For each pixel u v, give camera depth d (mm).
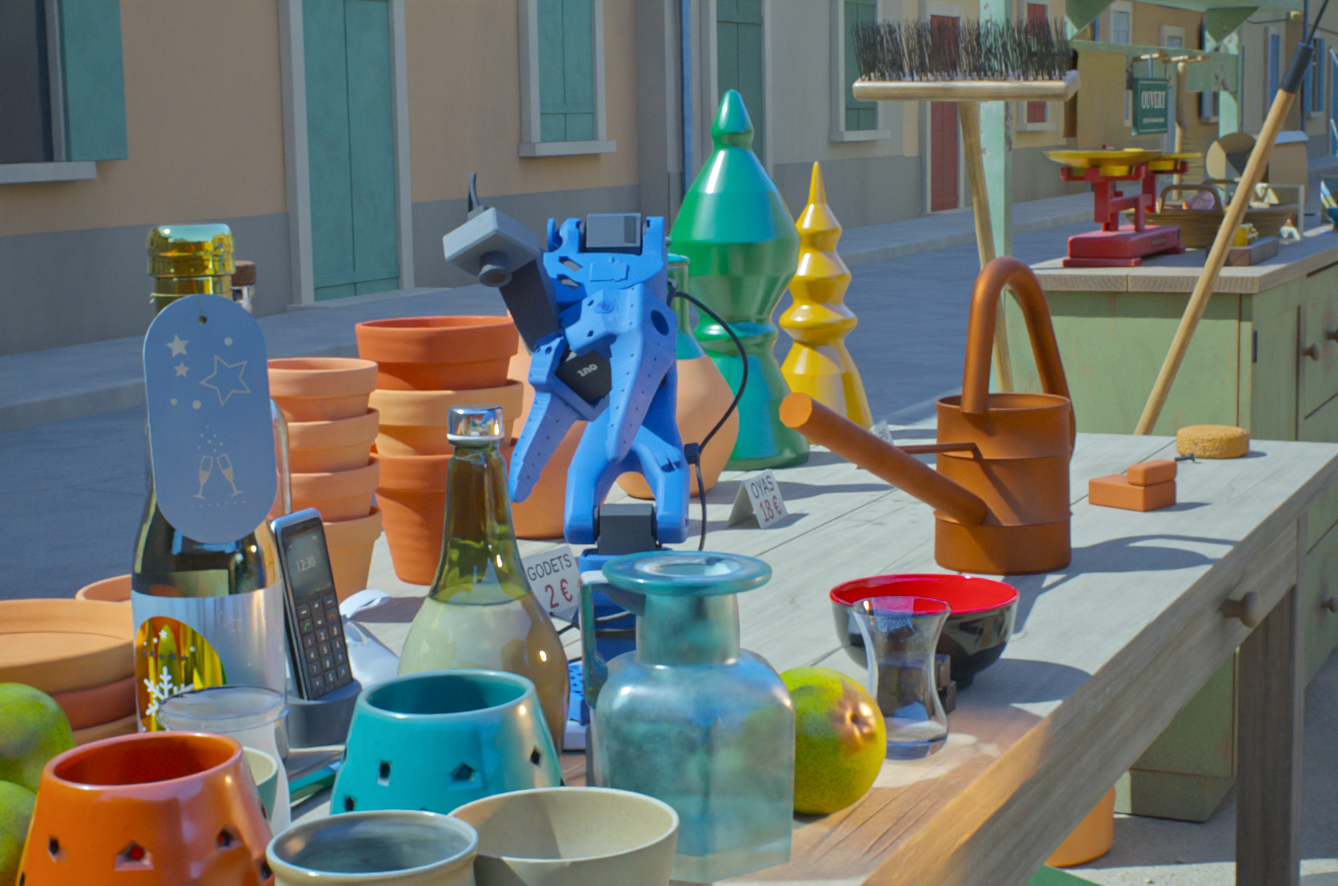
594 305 1161
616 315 1153
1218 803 3797
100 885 889
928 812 1185
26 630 1415
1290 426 3957
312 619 1349
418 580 1788
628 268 1195
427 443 1755
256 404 1230
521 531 1968
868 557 1867
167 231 1218
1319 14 3236
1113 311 3658
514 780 999
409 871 859
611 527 1282
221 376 1225
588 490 1298
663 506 1285
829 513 2076
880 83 3168
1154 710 1796
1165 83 4564
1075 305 3683
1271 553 2243
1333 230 4644
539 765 1013
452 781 989
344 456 1652
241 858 912
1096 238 3777
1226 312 3581
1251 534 1947
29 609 1420
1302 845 3602
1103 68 4019
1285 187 4466
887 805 1198
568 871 904
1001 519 1775
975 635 1396
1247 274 3548
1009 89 3070
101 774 964
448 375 1747
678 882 1085
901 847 1133
